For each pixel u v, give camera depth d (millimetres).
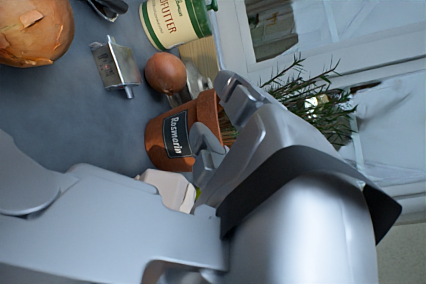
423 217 497
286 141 51
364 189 52
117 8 225
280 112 66
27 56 101
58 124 155
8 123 119
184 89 353
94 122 194
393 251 490
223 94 136
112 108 224
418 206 531
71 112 169
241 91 104
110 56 202
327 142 65
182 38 351
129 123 251
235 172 62
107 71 209
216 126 224
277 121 60
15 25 86
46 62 112
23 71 133
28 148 129
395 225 492
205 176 125
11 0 80
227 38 665
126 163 231
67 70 171
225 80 134
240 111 100
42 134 140
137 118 271
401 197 557
